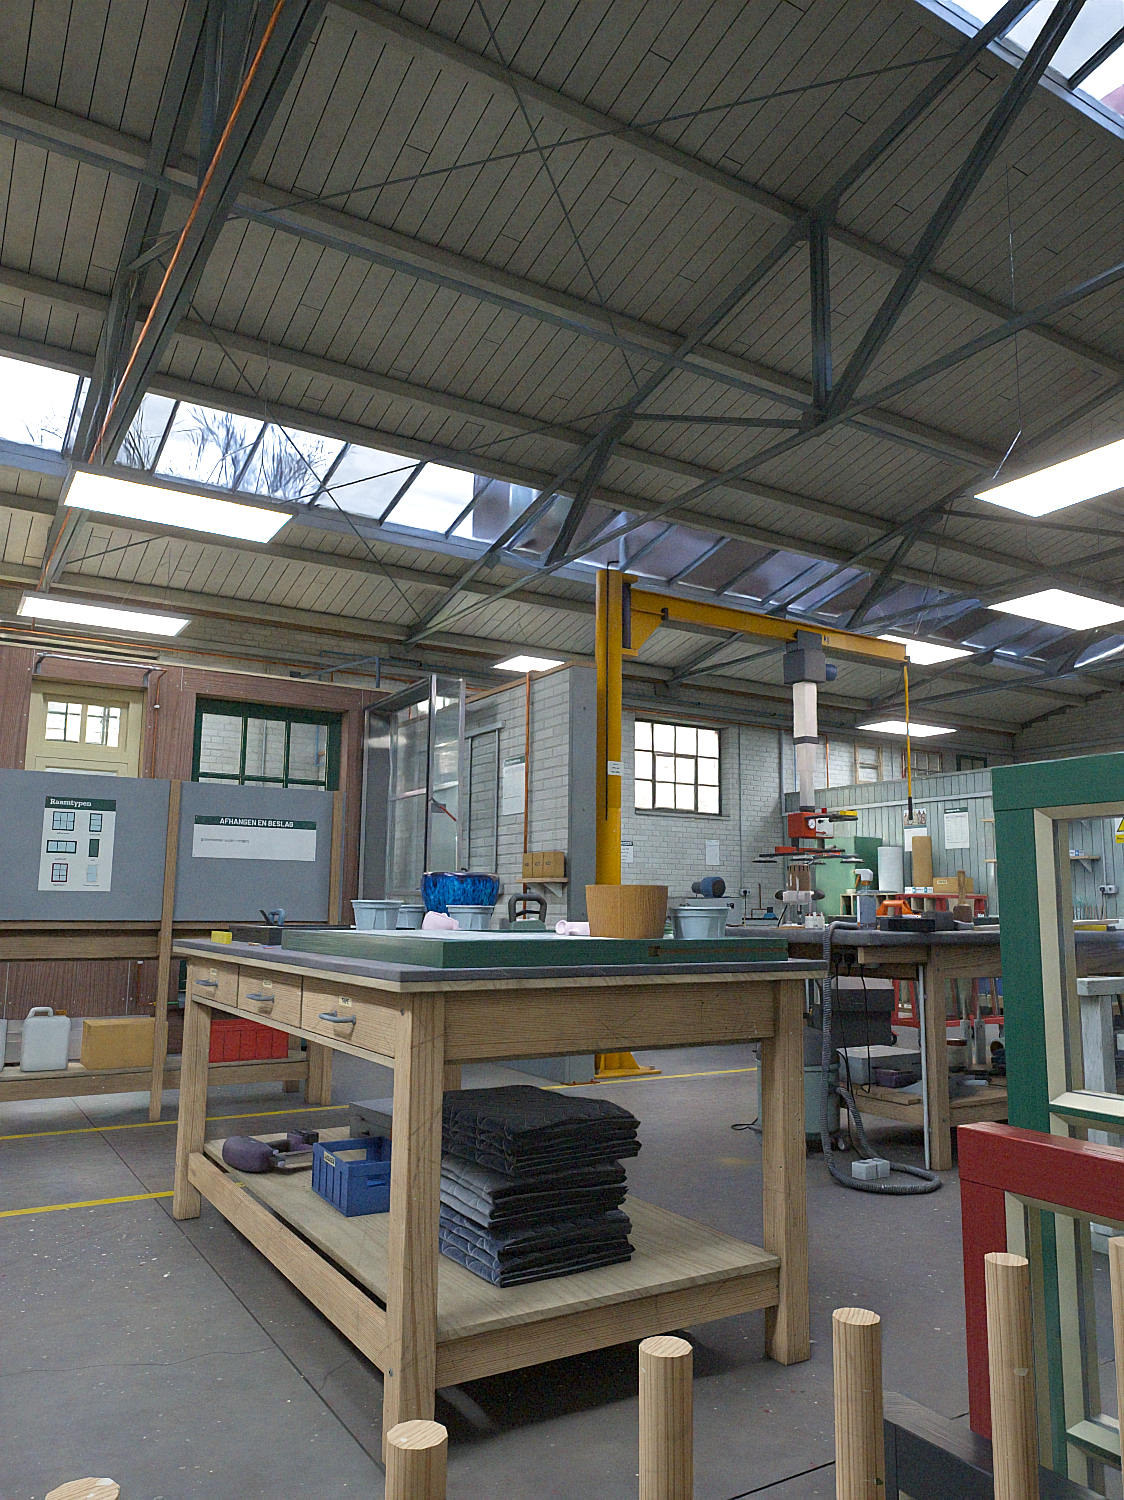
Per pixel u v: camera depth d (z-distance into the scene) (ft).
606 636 22.065
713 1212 11.276
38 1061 15.707
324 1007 7.595
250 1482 5.896
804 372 24.877
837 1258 9.819
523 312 15.888
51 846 15.486
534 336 22.773
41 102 16.672
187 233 13.457
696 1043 7.664
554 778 20.811
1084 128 18.767
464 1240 7.402
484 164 18.634
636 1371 7.367
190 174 17.700
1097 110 18.867
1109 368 25.323
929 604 30.300
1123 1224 2.700
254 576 30.819
